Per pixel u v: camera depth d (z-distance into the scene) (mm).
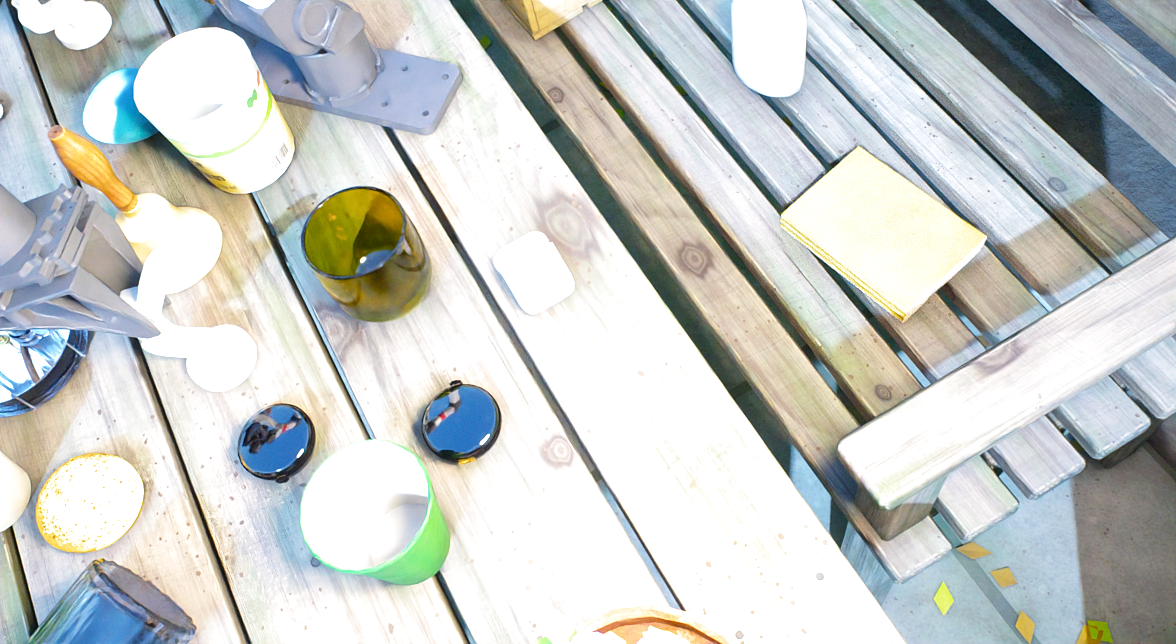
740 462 672
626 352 722
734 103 1174
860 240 1033
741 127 1157
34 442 768
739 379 1496
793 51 1093
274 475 694
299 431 702
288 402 748
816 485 1407
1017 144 1089
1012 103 1114
